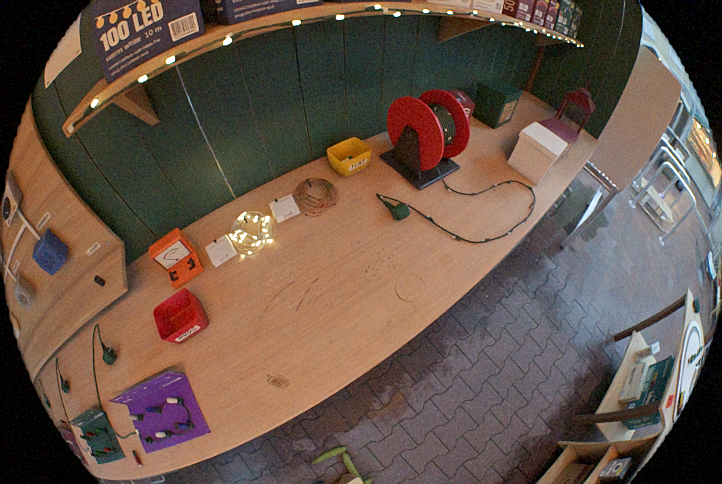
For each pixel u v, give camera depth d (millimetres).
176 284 473
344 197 632
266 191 644
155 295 469
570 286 1430
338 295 491
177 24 160
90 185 322
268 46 399
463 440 967
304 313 469
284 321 459
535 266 1526
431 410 1071
